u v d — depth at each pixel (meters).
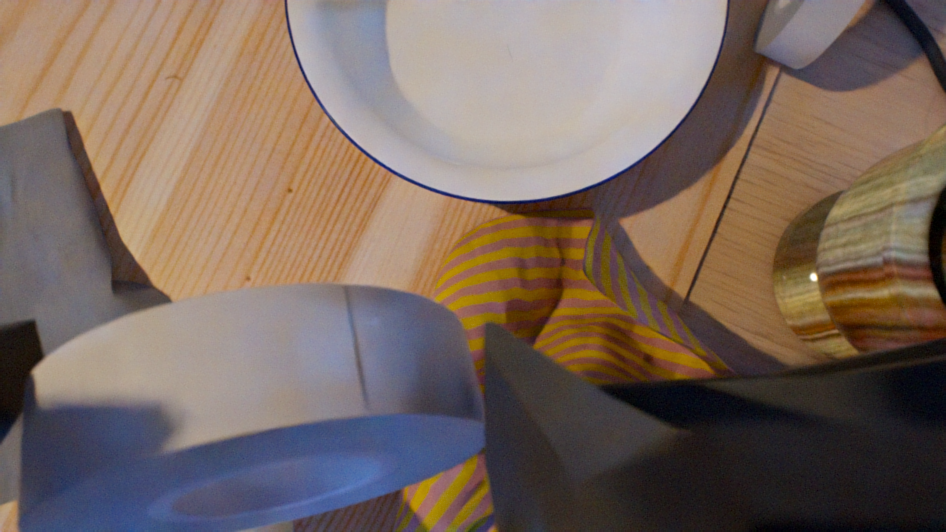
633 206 0.300
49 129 0.297
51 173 0.292
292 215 0.300
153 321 0.081
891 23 0.311
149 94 0.305
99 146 0.302
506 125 0.300
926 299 0.199
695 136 0.303
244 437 0.076
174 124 0.303
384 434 0.091
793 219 0.301
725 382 0.092
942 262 0.219
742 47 0.307
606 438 0.056
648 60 0.286
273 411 0.077
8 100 0.304
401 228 0.299
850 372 0.090
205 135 0.303
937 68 0.305
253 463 0.088
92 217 0.291
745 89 0.305
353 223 0.299
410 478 0.128
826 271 0.243
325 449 0.091
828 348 0.286
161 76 0.305
